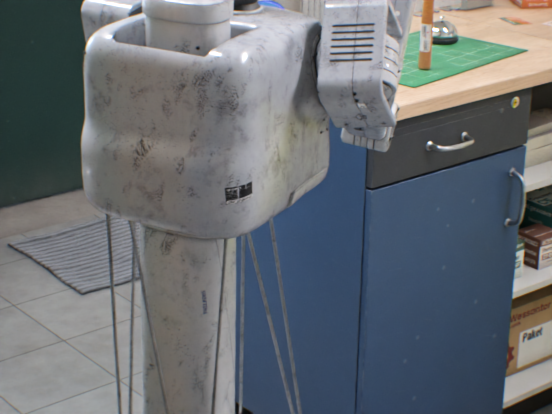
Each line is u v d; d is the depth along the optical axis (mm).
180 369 2174
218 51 1923
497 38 3225
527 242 3332
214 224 1979
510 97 2923
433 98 2743
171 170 1975
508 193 3022
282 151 2039
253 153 1966
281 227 2994
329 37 2044
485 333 3125
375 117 2084
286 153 2052
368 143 2398
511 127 2957
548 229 3361
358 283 2818
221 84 1911
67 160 4923
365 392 2901
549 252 3330
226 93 1914
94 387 3569
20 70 4683
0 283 4192
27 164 4816
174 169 1972
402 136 2732
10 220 4696
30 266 4319
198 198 1969
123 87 1995
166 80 1952
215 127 1936
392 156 2730
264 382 3187
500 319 3148
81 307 4034
